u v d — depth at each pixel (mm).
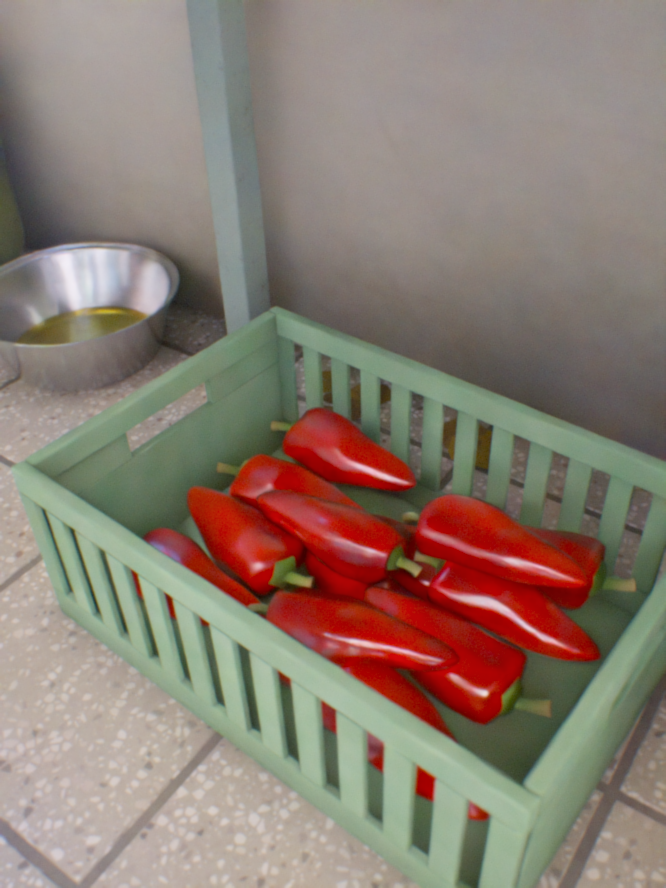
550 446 755
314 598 681
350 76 921
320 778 633
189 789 687
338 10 886
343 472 855
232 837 655
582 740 511
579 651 677
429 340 1061
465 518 732
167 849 649
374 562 725
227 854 645
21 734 730
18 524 936
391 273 1038
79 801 681
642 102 760
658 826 652
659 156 778
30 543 913
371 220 1012
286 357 944
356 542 731
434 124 894
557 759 494
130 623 723
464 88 853
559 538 747
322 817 666
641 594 785
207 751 716
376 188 982
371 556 724
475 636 668
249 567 742
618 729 643
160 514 885
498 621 704
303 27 921
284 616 663
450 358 1057
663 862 630
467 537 719
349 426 874
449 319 1025
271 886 625
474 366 1042
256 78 996
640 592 785
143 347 1131
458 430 830
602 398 959
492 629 709
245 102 952
